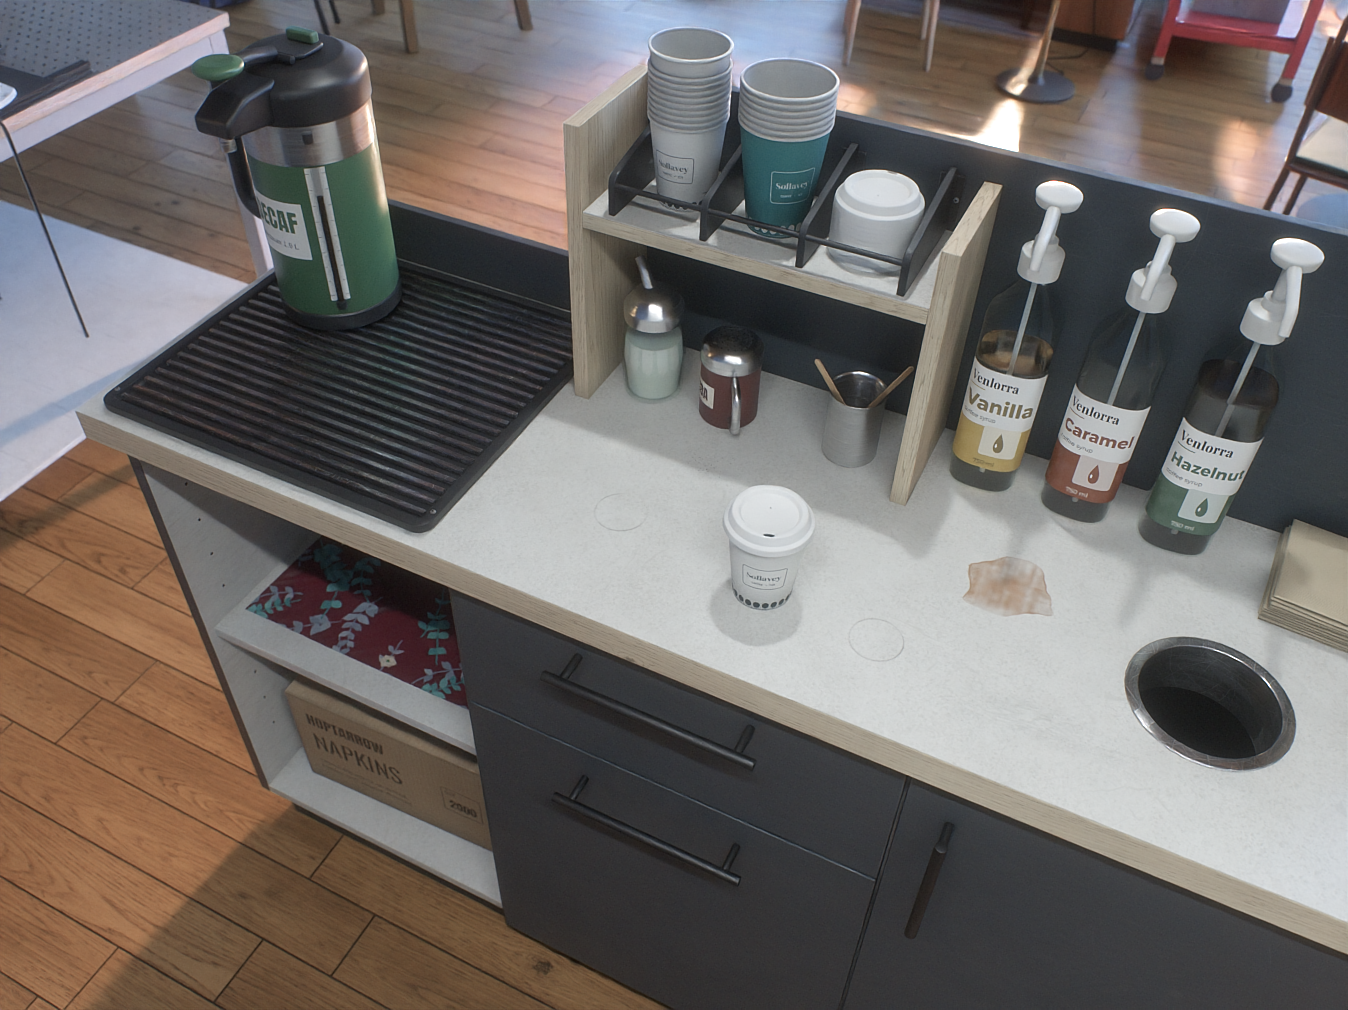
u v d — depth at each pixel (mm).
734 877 1231
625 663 1140
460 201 3454
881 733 997
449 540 1154
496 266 1454
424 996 1741
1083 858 1007
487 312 1425
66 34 2129
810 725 1032
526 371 1335
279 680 1796
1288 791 963
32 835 1918
